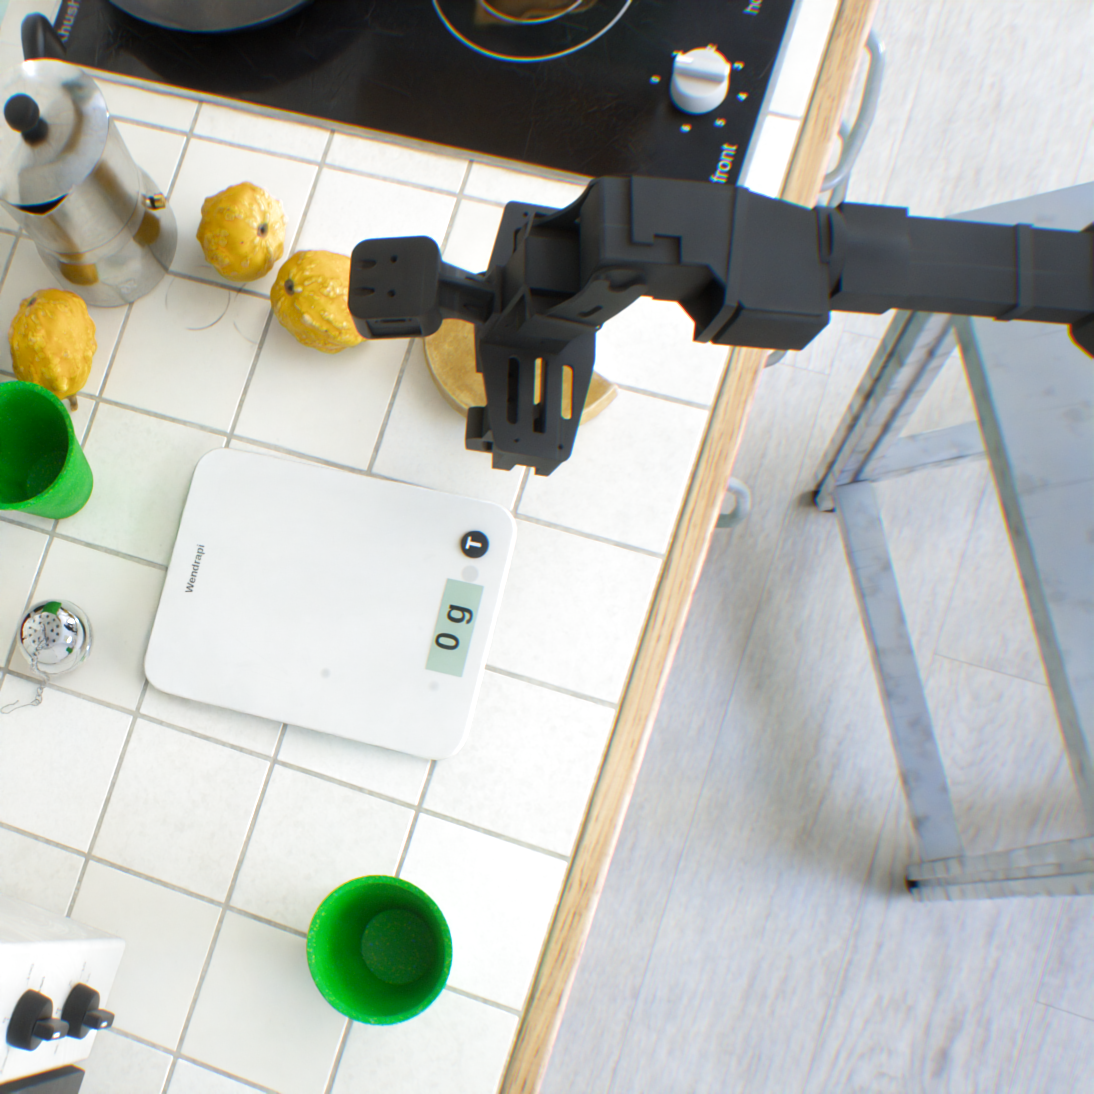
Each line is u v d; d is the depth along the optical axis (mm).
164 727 1117
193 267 1166
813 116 1077
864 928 1821
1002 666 1830
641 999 1865
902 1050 1793
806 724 1870
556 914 1038
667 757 1900
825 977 1823
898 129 1951
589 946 1888
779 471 1921
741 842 1866
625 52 1109
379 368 1121
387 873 1066
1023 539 1150
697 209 796
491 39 1133
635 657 1051
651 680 1045
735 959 1848
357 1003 974
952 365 1894
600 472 1074
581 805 1044
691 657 1912
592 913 1033
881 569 1746
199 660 1100
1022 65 1929
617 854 1896
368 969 1051
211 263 1109
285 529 1100
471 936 1047
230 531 1109
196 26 1183
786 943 1838
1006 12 1943
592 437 1079
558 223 850
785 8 1088
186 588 1110
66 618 1094
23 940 899
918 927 1809
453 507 1075
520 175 1119
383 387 1119
